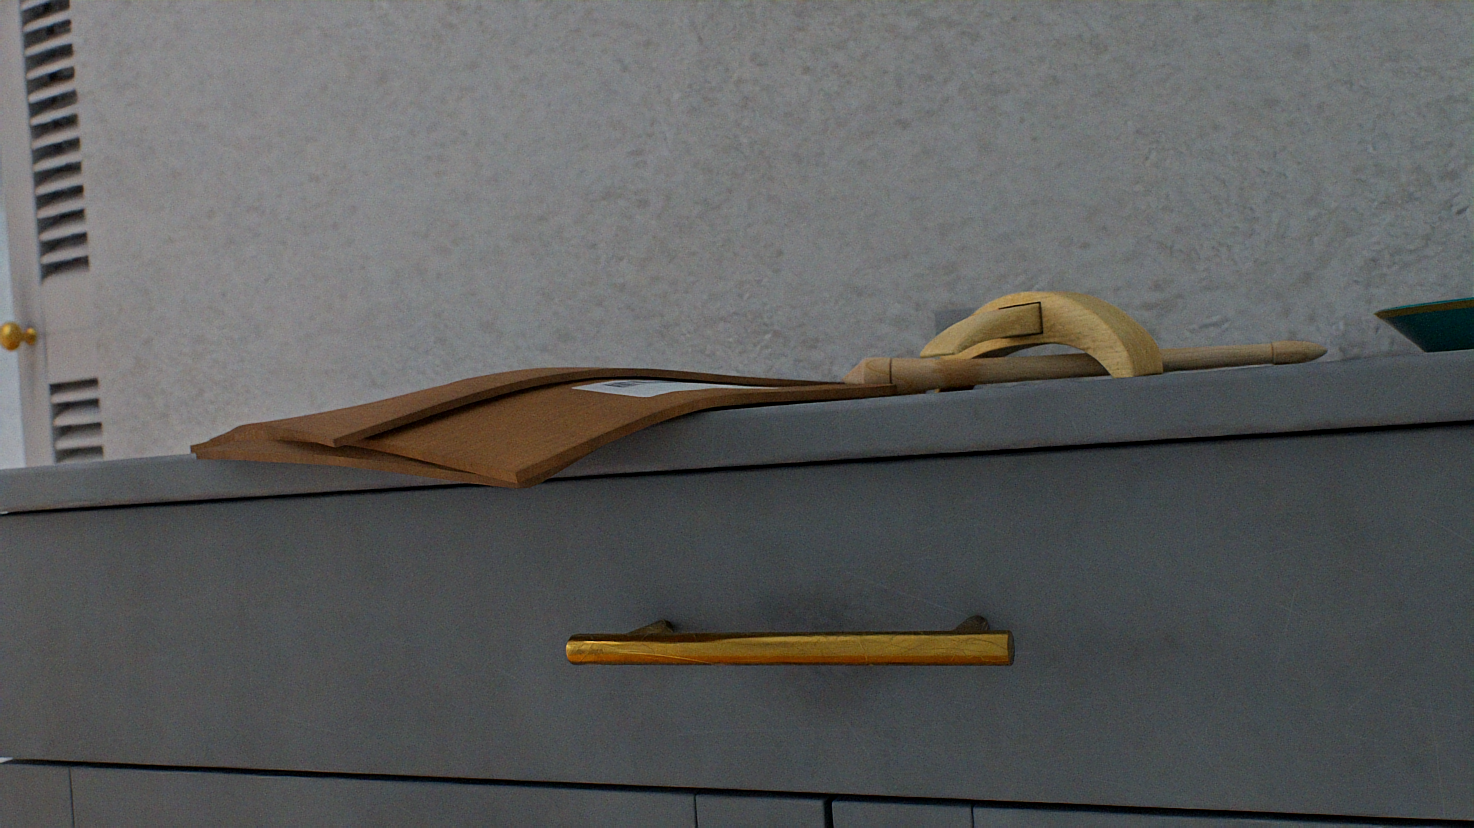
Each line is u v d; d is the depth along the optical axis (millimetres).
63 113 1419
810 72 801
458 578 559
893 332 785
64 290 1424
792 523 499
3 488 649
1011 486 466
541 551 543
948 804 481
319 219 951
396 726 574
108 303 1034
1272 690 435
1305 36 693
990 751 472
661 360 846
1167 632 447
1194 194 717
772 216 814
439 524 563
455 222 905
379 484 560
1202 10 713
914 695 482
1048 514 462
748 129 818
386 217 928
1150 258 727
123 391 1030
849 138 793
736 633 467
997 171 759
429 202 913
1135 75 727
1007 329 581
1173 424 433
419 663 569
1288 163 698
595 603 534
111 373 1035
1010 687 469
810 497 496
